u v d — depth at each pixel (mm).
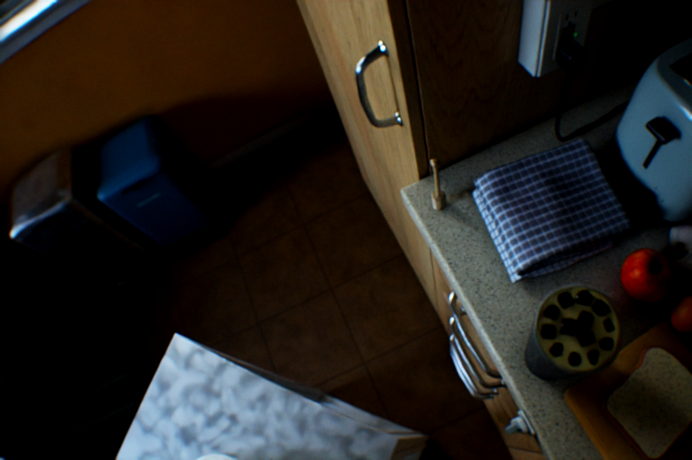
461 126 589
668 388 426
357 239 1671
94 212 1461
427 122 555
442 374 1388
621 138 526
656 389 430
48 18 1098
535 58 473
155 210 1558
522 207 525
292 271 1678
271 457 560
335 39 744
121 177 1401
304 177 1854
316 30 903
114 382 1645
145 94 1494
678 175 451
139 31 1287
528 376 502
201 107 1654
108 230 1541
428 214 628
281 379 1010
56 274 1985
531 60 483
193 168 1698
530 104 607
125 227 1639
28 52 1158
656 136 426
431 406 1352
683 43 432
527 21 447
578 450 450
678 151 433
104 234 1540
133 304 1790
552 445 461
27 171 1510
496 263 573
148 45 1343
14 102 1265
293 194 1830
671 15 544
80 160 1495
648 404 426
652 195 506
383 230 1662
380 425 1224
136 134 1473
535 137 641
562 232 499
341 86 980
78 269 1633
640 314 496
